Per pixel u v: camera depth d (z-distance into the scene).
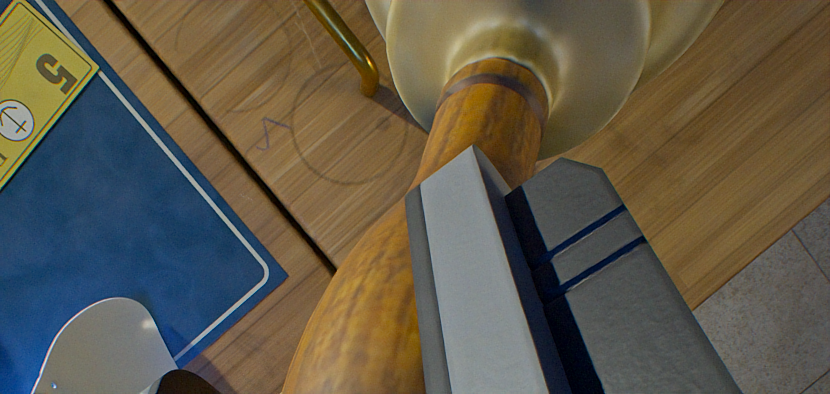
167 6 0.479
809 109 0.504
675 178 0.507
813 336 1.467
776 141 0.506
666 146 0.503
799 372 1.476
